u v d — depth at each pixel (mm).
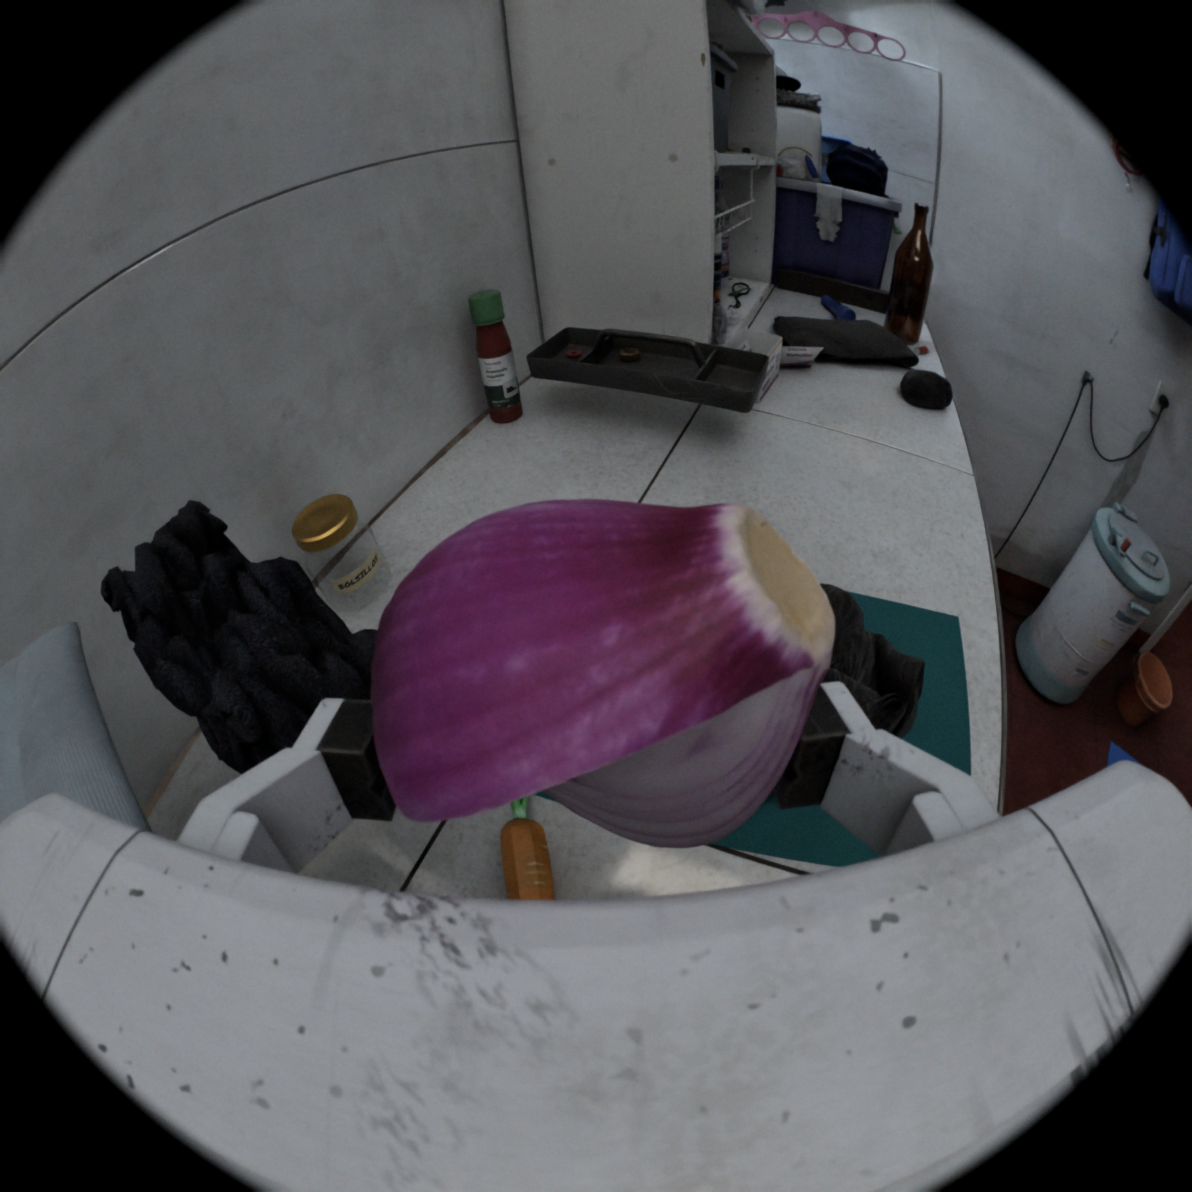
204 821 55
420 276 454
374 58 241
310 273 334
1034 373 965
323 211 312
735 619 53
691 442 573
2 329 101
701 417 609
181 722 338
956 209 780
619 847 297
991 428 1165
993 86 422
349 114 268
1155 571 765
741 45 503
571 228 553
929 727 324
